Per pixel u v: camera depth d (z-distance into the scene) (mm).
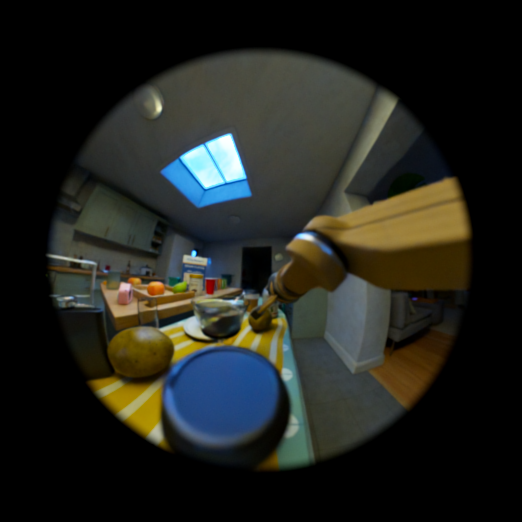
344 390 304
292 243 80
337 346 803
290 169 881
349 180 656
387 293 532
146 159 464
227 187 1491
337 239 54
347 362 549
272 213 1796
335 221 59
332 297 1183
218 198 1464
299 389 68
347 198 786
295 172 912
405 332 343
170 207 1376
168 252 1556
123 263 930
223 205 1550
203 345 151
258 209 1689
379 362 366
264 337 210
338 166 697
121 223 742
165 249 1597
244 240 3109
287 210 1674
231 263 3029
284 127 446
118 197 597
